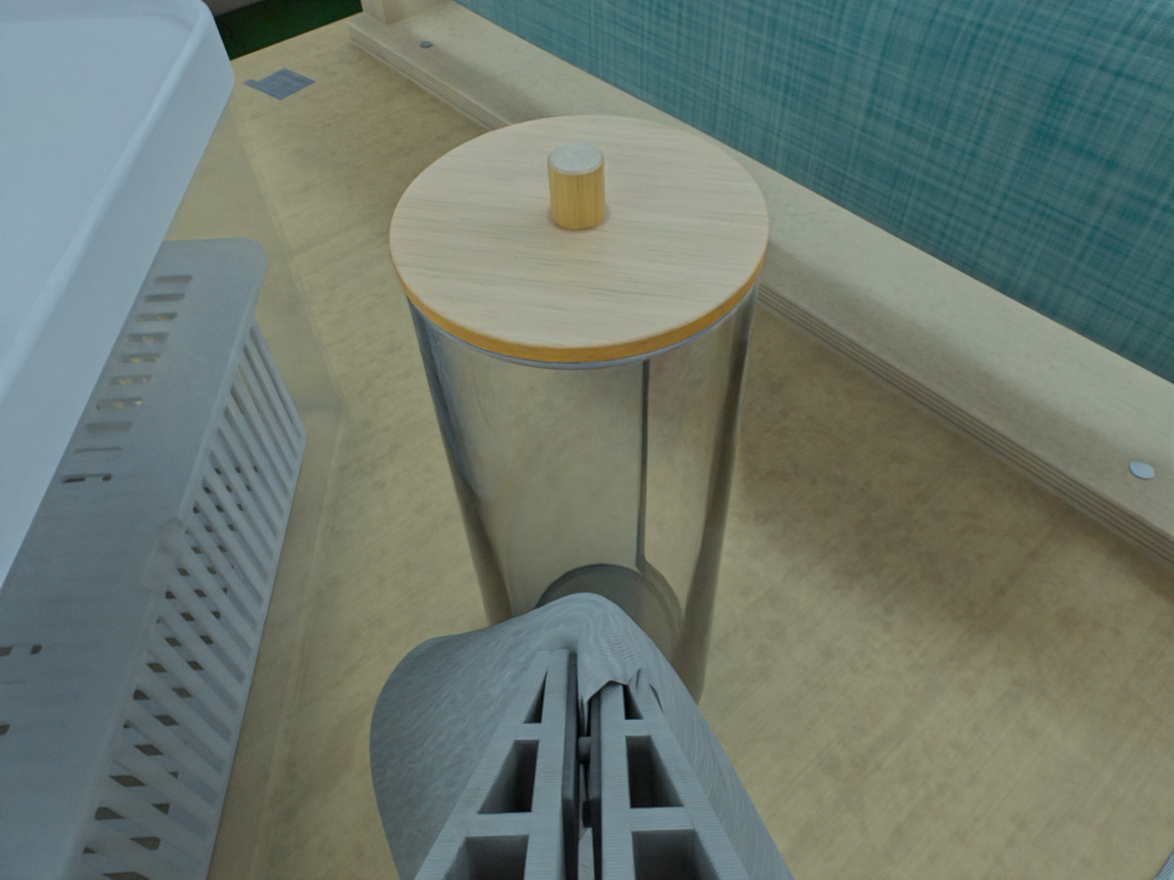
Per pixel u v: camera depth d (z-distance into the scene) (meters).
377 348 0.385
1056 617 0.288
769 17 0.335
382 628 0.294
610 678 0.090
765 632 0.288
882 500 0.322
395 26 0.565
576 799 0.081
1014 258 0.308
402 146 0.496
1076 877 0.237
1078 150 0.270
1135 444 0.317
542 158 0.153
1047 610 0.290
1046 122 0.273
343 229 0.445
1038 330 0.358
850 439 0.342
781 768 0.259
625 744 0.081
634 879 0.064
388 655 0.287
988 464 0.331
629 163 0.151
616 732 0.082
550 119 0.161
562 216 0.137
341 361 0.381
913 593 0.296
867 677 0.277
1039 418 0.326
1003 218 0.303
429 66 0.527
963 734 0.264
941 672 0.277
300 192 0.469
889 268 0.387
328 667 0.285
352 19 0.574
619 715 0.085
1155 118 0.249
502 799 0.078
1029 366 0.344
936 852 0.242
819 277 0.384
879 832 0.246
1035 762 0.258
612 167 0.150
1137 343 0.289
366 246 0.435
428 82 0.529
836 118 0.336
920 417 0.348
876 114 0.320
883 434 0.343
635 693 0.089
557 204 0.136
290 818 0.254
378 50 0.559
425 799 0.151
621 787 0.074
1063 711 0.267
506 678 0.123
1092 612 0.289
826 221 0.411
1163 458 0.312
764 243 0.135
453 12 0.576
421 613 0.297
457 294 0.129
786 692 0.274
